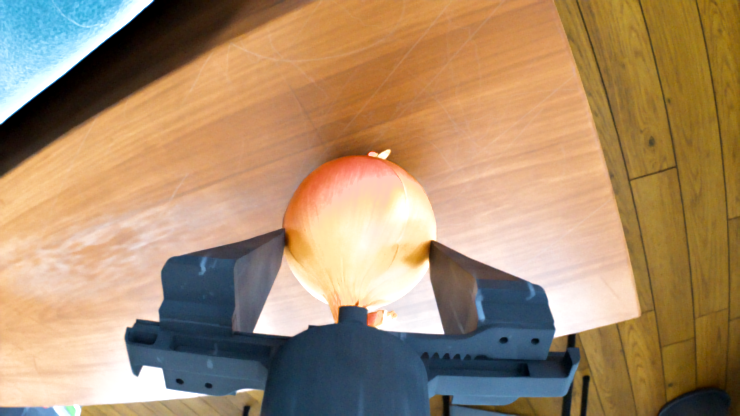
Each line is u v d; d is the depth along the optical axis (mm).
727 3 878
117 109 325
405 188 286
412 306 408
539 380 208
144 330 212
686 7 905
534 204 334
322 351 181
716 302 1399
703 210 1203
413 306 408
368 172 284
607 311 389
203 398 2061
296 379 174
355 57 287
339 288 271
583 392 1634
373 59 286
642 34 960
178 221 381
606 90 1051
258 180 348
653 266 1339
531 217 341
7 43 224
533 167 317
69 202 384
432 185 335
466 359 215
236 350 215
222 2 400
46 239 417
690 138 1087
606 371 1651
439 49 278
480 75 284
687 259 1309
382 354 183
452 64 283
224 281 214
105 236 403
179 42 367
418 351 210
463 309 232
